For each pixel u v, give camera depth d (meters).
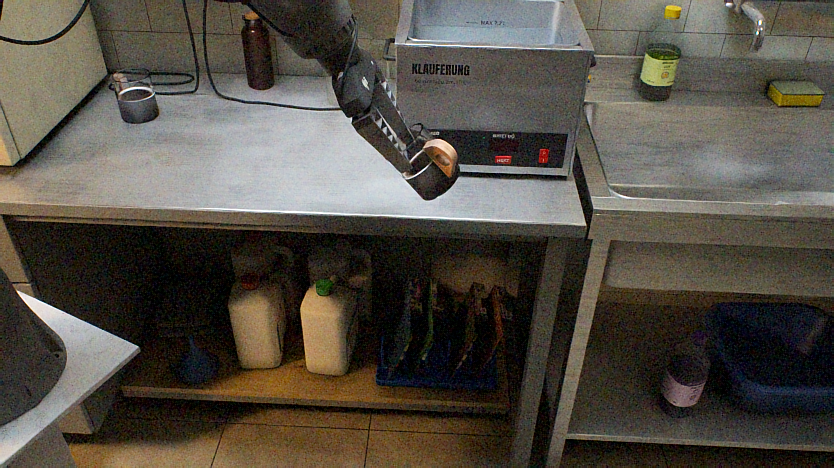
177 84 1.675
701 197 1.718
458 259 2.059
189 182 1.325
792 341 1.938
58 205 1.264
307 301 1.740
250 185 1.320
